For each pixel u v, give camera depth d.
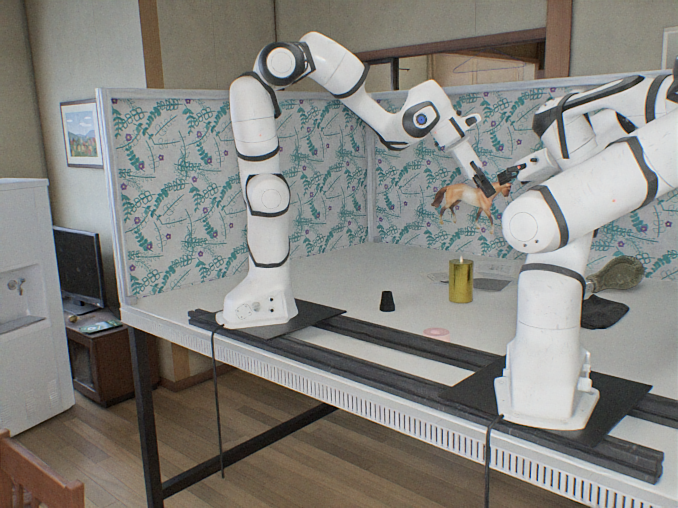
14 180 3.032
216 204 2.253
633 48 2.404
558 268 1.078
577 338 1.095
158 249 2.100
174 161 2.103
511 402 1.081
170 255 2.138
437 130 1.669
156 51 3.156
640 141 0.933
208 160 2.204
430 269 2.331
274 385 3.546
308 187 2.585
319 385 1.357
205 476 2.307
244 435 2.983
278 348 1.512
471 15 2.841
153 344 3.473
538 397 1.037
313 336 1.637
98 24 3.347
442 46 2.961
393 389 1.263
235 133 1.556
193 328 1.738
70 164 3.849
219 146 2.231
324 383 1.345
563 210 0.984
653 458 0.930
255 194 1.503
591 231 1.094
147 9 3.091
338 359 1.364
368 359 1.465
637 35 2.386
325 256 2.624
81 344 3.527
